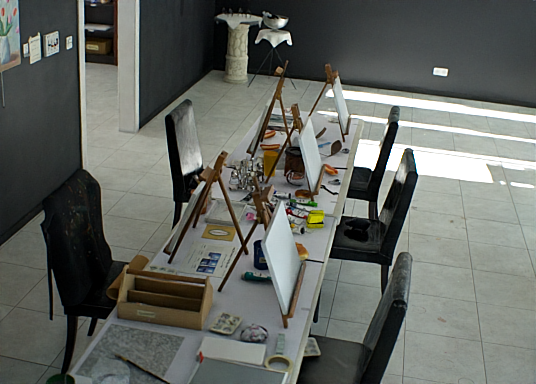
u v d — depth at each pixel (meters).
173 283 2.812
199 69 8.928
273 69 9.387
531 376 3.716
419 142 7.269
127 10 6.461
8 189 4.675
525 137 7.708
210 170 3.146
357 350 3.038
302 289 2.977
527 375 3.722
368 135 7.360
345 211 5.552
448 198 5.938
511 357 3.870
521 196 6.093
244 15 8.903
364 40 9.010
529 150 7.295
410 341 3.965
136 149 6.517
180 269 3.061
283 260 2.762
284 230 2.870
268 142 4.670
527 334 4.094
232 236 3.386
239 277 3.036
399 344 3.932
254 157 4.392
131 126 6.894
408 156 3.948
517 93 8.876
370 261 3.954
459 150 7.123
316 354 2.968
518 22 8.549
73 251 3.217
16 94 4.604
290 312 2.655
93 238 3.380
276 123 5.055
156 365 2.434
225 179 4.027
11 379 3.411
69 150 5.536
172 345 2.549
